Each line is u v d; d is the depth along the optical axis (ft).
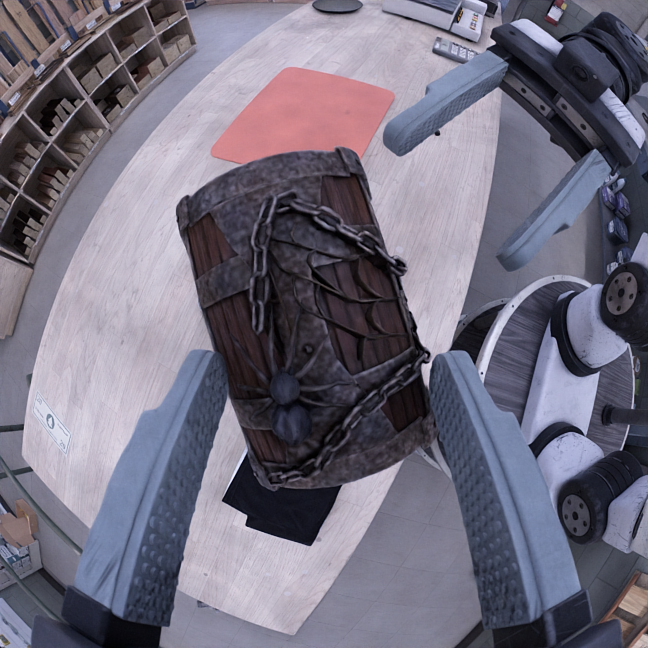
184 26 4.905
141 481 0.179
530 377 1.557
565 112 0.340
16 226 3.988
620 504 0.575
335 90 1.825
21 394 4.107
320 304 0.329
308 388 0.302
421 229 1.629
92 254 1.570
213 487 1.351
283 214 0.316
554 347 1.438
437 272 1.585
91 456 1.335
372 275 0.360
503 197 5.109
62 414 1.370
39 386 1.391
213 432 0.308
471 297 4.704
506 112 5.679
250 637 3.353
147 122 5.364
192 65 5.818
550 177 5.319
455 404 0.281
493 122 1.845
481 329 2.356
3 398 4.031
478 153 1.763
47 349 1.443
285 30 2.052
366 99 1.812
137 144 5.227
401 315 0.396
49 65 2.451
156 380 1.445
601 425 1.492
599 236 5.103
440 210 1.657
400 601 3.658
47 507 3.623
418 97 1.853
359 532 1.323
